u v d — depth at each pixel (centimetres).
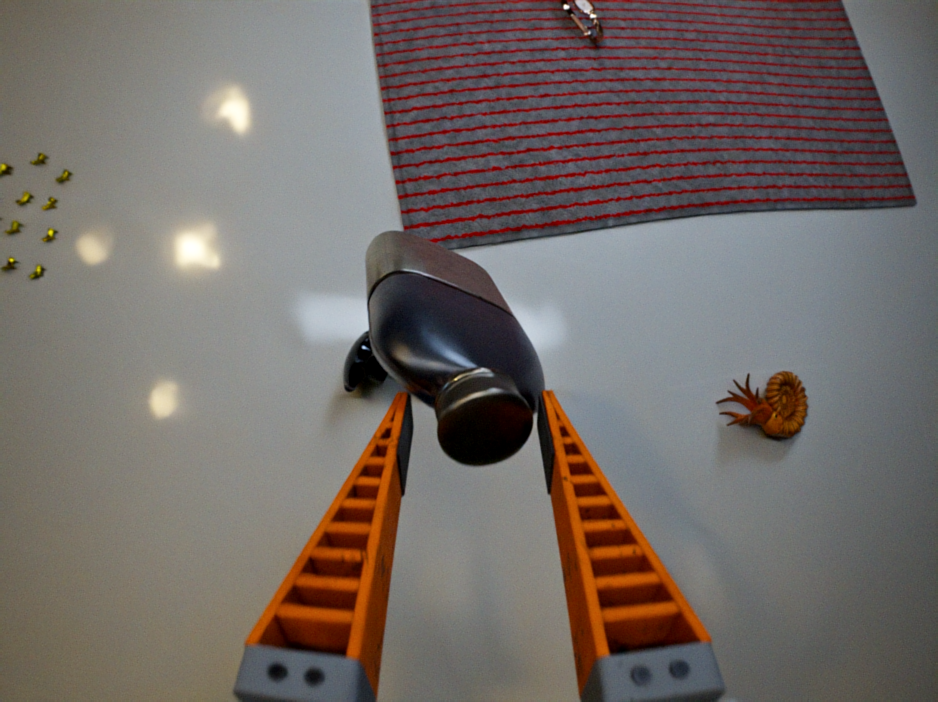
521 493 47.4
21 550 44.4
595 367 48.9
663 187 50.8
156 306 48.2
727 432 48.6
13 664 43.0
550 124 51.2
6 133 50.1
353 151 50.7
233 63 51.7
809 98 53.4
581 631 10.9
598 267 50.0
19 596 43.8
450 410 16.0
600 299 49.7
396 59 51.7
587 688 9.8
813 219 51.7
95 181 49.6
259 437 47.1
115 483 45.9
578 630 11.3
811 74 53.9
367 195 50.1
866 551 47.4
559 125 51.2
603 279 49.9
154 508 45.8
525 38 52.5
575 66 52.2
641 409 48.6
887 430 49.1
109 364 47.3
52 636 43.5
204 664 44.0
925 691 45.7
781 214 51.6
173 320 48.1
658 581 11.0
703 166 51.3
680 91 52.4
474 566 46.4
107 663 43.4
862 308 50.7
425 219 49.6
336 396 47.8
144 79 51.4
